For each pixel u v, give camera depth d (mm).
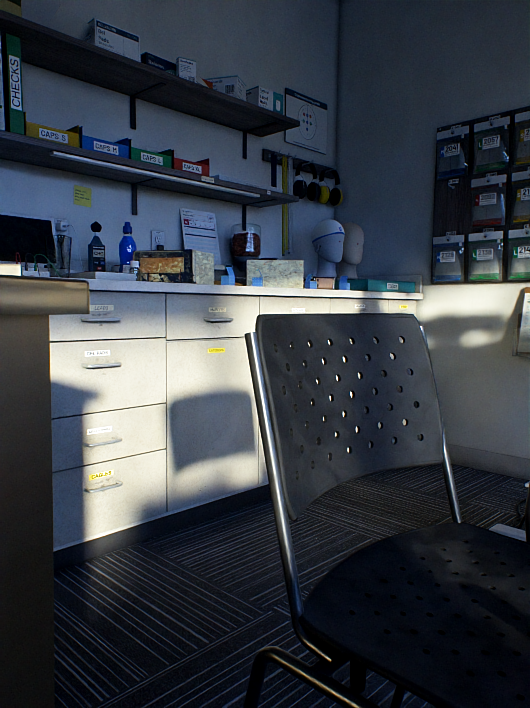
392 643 648
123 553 1897
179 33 2588
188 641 1408
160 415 1937
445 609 734
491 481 2723
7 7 1882
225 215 2855
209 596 1622
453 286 2963
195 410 2045
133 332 1838
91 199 2338
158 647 1383
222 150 2812
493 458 2865
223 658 1342
